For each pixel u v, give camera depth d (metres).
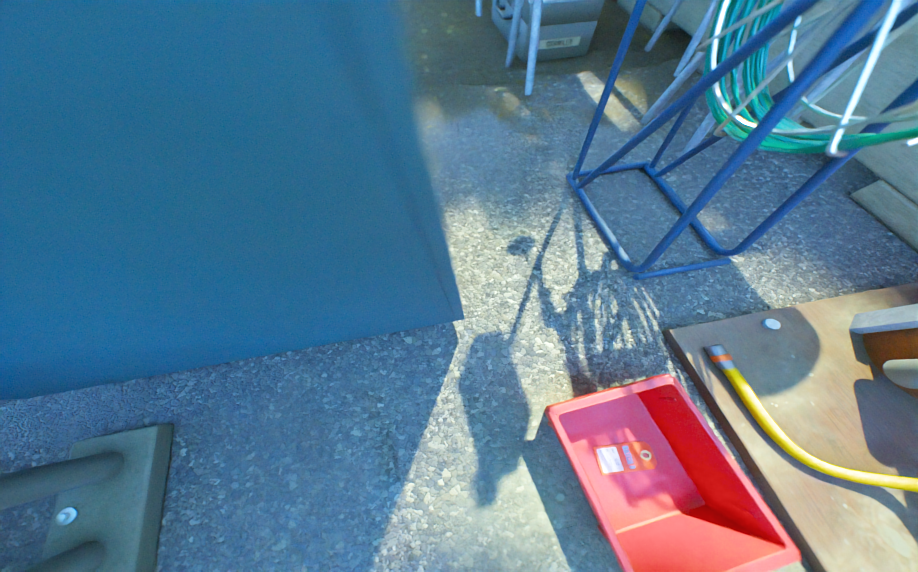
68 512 0.460
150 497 0.480
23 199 0.127
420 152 0.144
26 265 0.170
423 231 0.218
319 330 0.447
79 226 0.148
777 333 0.597
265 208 0.161
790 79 0.447
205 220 0.162
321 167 0.141
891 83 0.690
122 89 0.094
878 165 0.729
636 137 0.553
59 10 0.075
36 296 0.203
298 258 0.222
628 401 0.564
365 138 0.130
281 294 0.283
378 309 0.397
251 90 0.102
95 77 0.090
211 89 0.099
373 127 0.125
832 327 0.602
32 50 0.081
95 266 0.183
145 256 0.183
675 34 1.207
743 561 0.368
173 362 0.467
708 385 0.552
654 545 0.429
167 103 0.101
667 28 1.205
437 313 0.487
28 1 0.073
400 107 0.119
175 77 0.094
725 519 0.445
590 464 0.517
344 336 0.523
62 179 0.121
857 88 0.305
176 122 0.108
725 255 0.686
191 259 0.196
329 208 0.172
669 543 0.426
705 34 1.016
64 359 0.348
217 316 0.307
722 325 0.606
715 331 0.600
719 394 0.544
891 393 0.543
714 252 0.712
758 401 0.515
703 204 0.471
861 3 0.267
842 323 0.605
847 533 0.451
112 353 0.361
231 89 0.101
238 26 0.085
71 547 0.444
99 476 0.463
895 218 0.729
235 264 0.213
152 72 0.092
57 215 0.139
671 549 0.414
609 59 1.121
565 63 1.110
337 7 0.085
